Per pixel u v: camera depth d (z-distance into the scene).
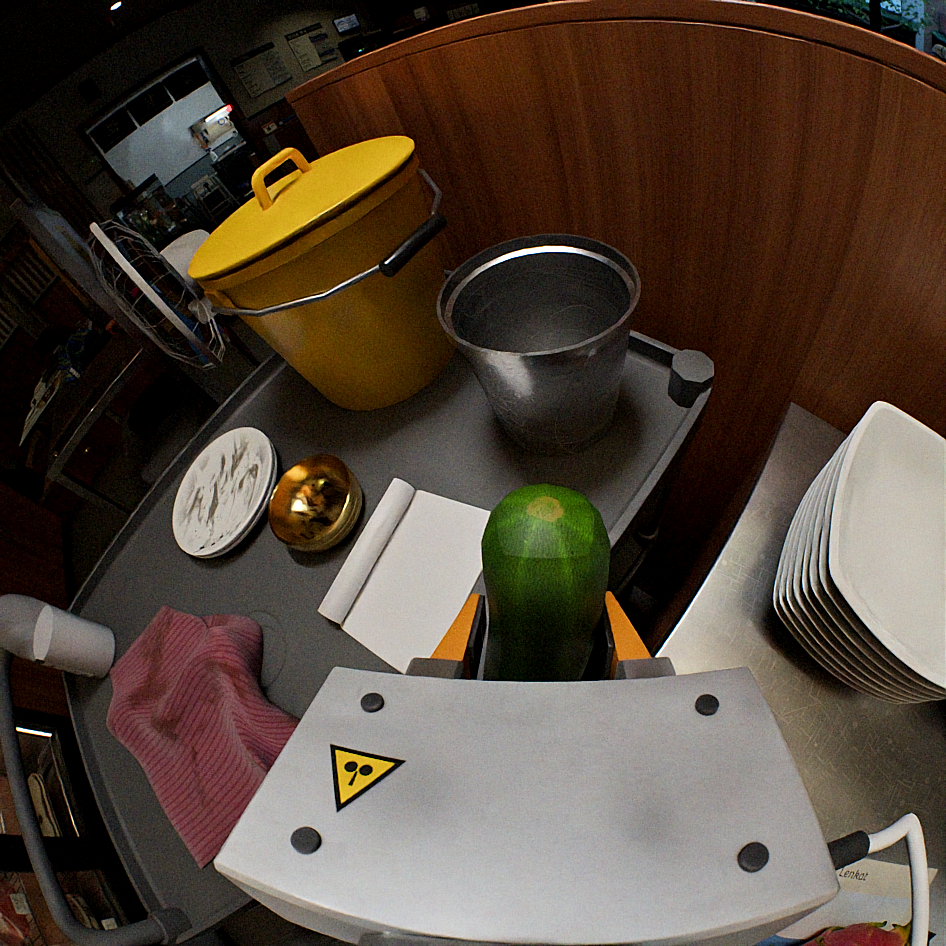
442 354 0.392
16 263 2.123
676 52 0.132
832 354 0.214
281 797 0.065
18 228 1.950
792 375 0.260
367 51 3.064
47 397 1.920
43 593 1.521
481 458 0.343
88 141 2.005
